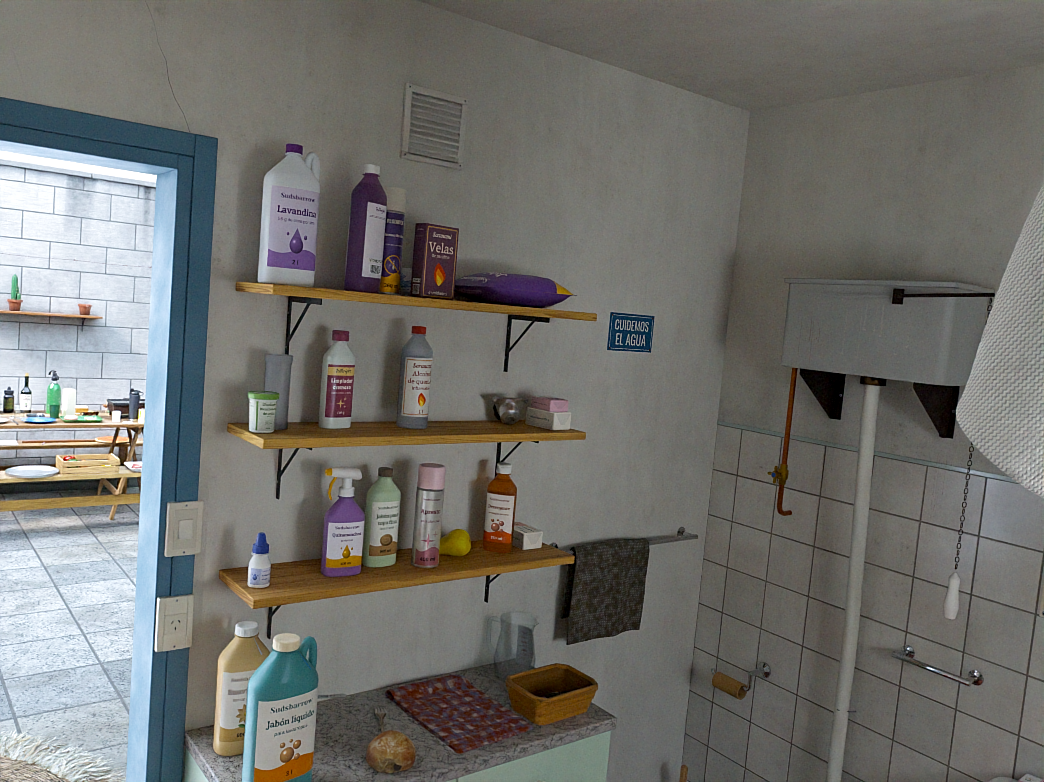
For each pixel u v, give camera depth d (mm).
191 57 1704
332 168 1908
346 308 1967
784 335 2374
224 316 1802
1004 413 930
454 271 1971
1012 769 2071
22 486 7001
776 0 1799
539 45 2205
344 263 1951
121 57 1629
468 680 2224
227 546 1864
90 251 7100
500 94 2151
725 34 2033
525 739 1942
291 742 1631
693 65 2294
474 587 2283
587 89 2316
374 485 1962
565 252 2336
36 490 7066
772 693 2616
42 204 6853
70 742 3338
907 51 2042
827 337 2265
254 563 1756
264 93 1798
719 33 2029
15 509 5755
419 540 1988
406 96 1983
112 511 6432
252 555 1901
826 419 2487
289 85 1828
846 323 2222
